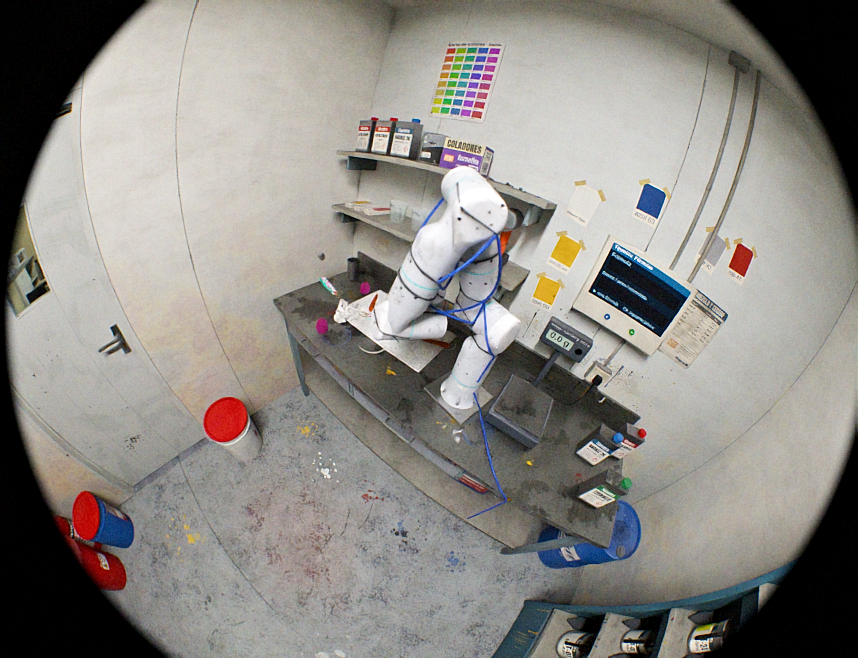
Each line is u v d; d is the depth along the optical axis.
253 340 1.214
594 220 0.749
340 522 1.069
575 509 0.628
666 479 0.863
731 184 0.361
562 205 0.795
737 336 0.506
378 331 0.627
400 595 0.791
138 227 0.436
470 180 0.409
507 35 0.539
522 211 0.895
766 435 0.367
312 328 1.064
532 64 0.573
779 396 0.363
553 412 0.985
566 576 0.919
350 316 1.166
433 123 0.913
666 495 0.825
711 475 0.594
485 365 0.779
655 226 0.617
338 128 0.972
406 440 0.867
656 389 0.807
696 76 0.247
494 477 0.707
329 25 0.519
